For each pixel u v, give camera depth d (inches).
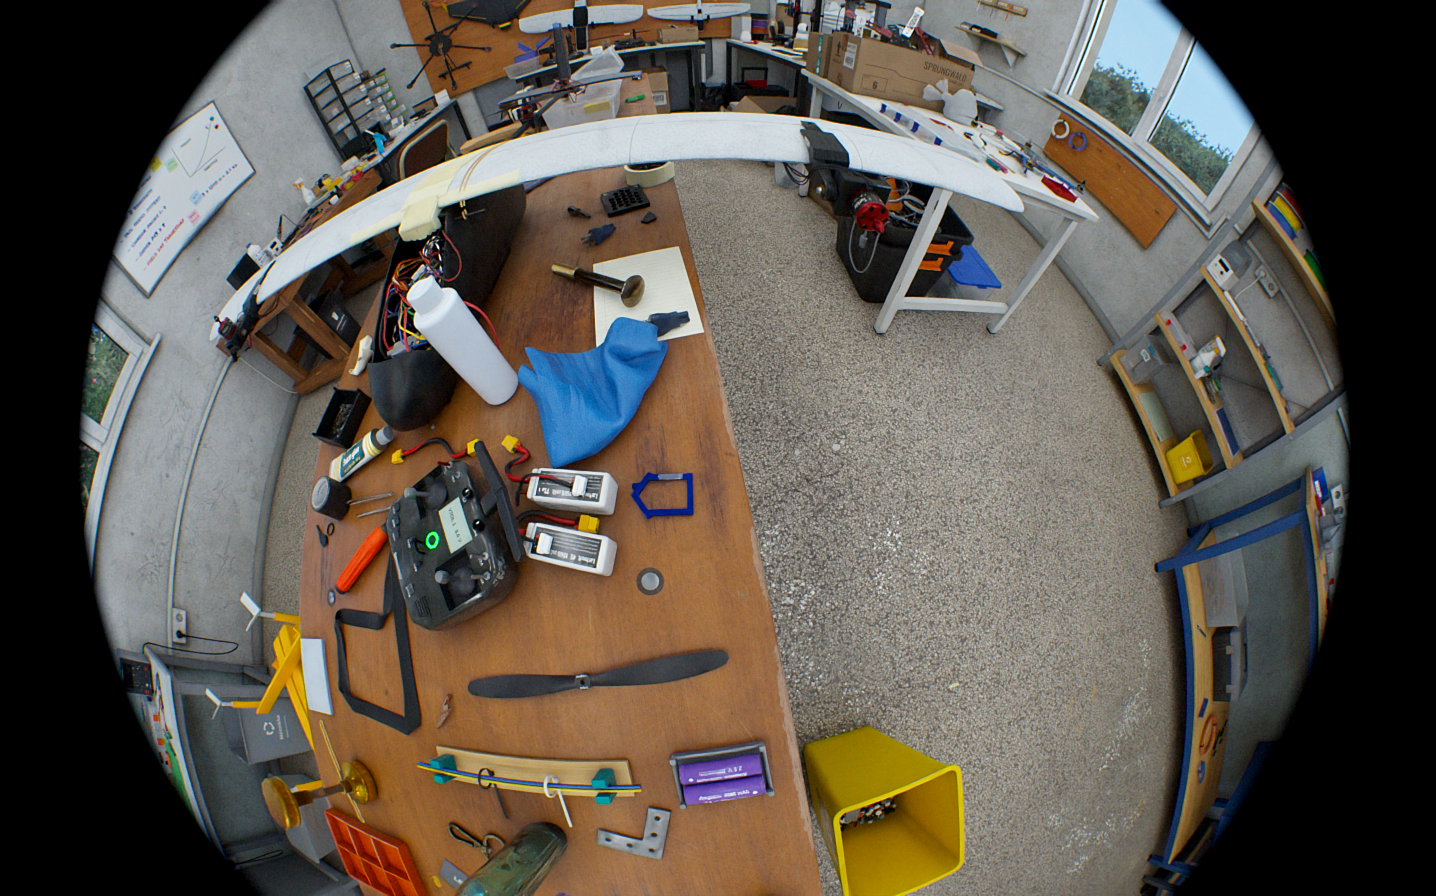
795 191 69.76
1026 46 33.84
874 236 42.96
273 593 34.44
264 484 40.20
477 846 7.05
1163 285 34.91
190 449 20.57
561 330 16.46
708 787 8.56
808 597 37.72
